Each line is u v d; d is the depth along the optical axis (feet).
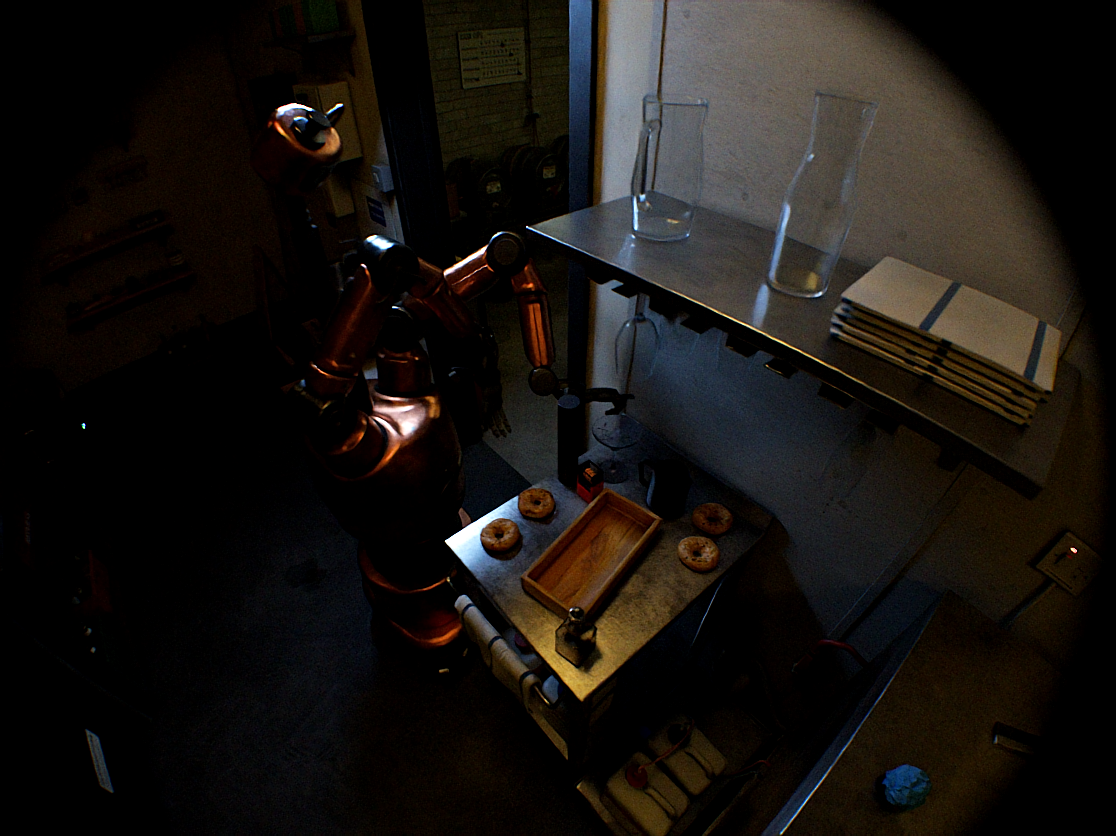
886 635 3.233
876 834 1.791
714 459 3.797
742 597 4.330
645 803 3.730
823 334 1.845
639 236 2.518
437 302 3.347
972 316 1.622
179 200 9.430
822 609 3.622
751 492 3.656
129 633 5.928
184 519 7.688
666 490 3.603
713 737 4.758
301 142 2.442
